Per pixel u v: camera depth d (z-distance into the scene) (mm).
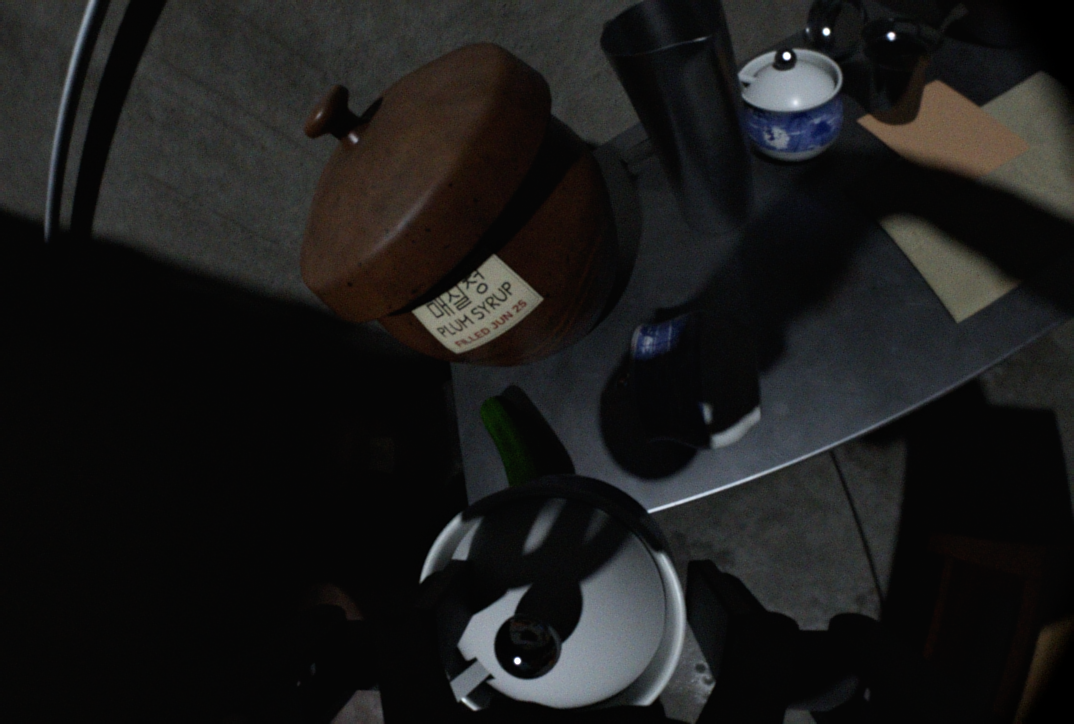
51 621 365
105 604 465
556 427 372
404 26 330
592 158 250
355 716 355
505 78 174
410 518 903
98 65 248
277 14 284
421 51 359
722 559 644
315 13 295
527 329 263
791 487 602
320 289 230
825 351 229
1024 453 291
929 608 343
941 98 170
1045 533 223
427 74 199
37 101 239
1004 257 132
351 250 200
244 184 462
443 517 836
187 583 622
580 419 358
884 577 424
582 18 339
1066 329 251
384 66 368
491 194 181
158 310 631
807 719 405
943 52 164
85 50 210
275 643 63
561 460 356
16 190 314
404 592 509
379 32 330
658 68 178
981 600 230
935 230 176
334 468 714
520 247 220
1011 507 289
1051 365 272
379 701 356
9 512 380
